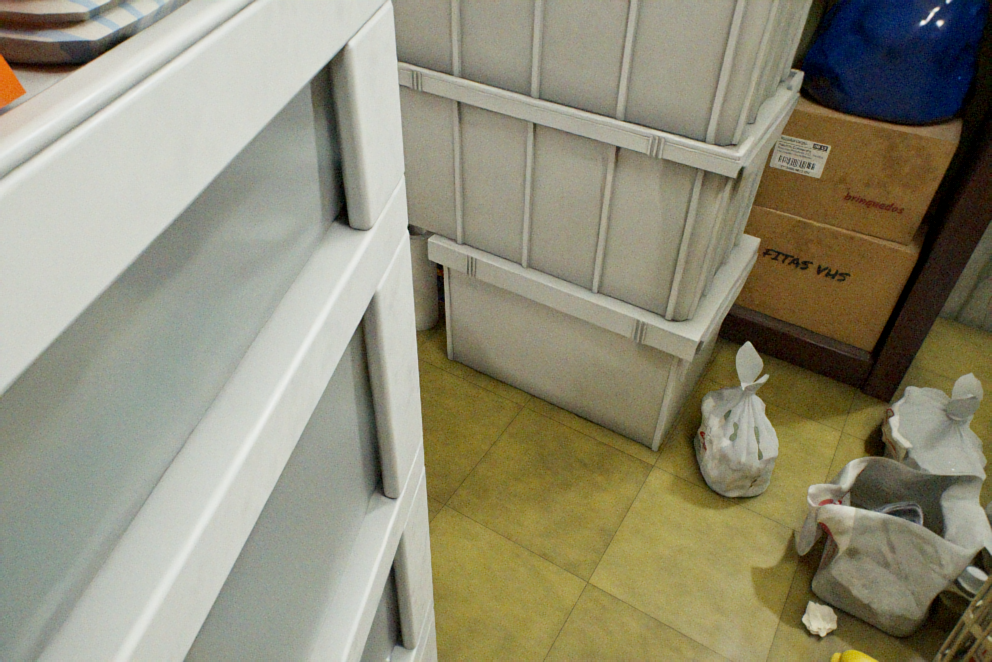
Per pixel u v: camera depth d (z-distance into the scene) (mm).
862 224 1487
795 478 1450
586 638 1191
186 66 236
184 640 287
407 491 646
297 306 391
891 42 1286
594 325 1376
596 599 1242
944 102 1334
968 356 1740
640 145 1099
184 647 288
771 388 1639
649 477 1440
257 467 330
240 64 269
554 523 1353
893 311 1689
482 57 1183
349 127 402
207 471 307
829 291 1590
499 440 1500
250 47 274
